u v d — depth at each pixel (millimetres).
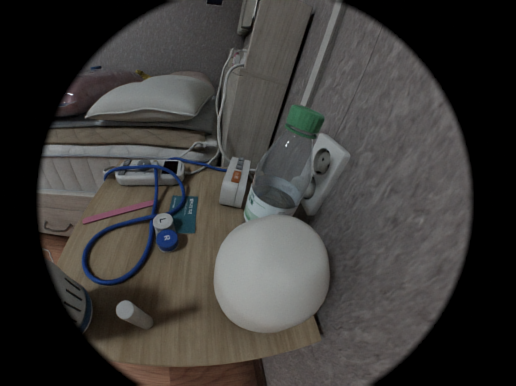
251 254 114
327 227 233
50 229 439
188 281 204
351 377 136
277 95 363
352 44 169
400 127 128
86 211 226
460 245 75
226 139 423
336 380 155
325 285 120
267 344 167
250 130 416
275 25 252
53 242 522
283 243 119
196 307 182
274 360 340
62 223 483
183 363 131
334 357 173
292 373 256
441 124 88
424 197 108
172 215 277
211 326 170
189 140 476
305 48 287
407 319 103
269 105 378
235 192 294
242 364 457
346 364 151
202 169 394
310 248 121
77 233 193
